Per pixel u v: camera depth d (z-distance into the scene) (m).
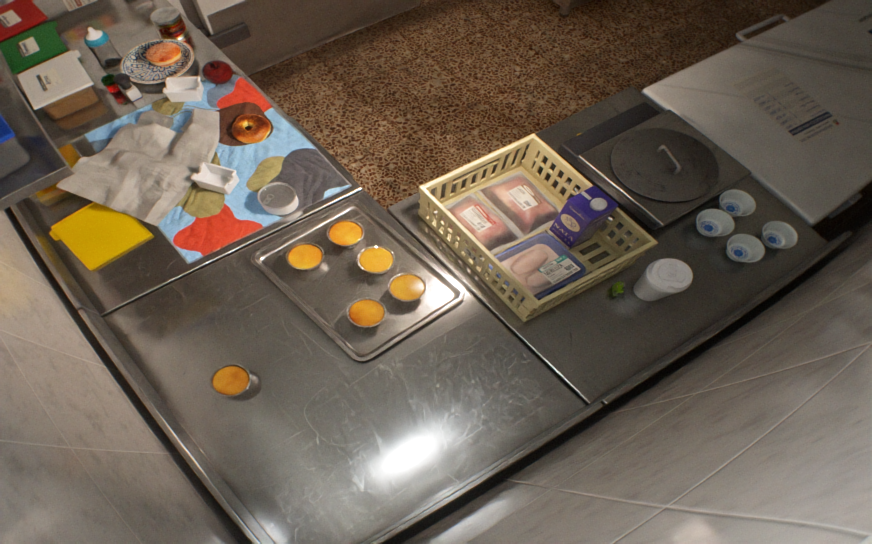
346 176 1.526
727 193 1.459
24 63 1.567
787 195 1.529
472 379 1.309
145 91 1.641
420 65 2.777
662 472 0.541
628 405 1.159
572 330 1.356
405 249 1.436
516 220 1.447
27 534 0.542
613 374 1.314
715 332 1.262
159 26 1.656
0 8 1.674
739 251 1.428
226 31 2.396
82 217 1.470
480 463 1.237
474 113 2.662
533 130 2.624
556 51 2.816
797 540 0.252
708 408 0.692
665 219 1.392
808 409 0.440
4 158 0.980
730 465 0.436
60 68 1.552
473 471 1.230
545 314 1.372
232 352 1.334
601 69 2.771
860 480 0.268
